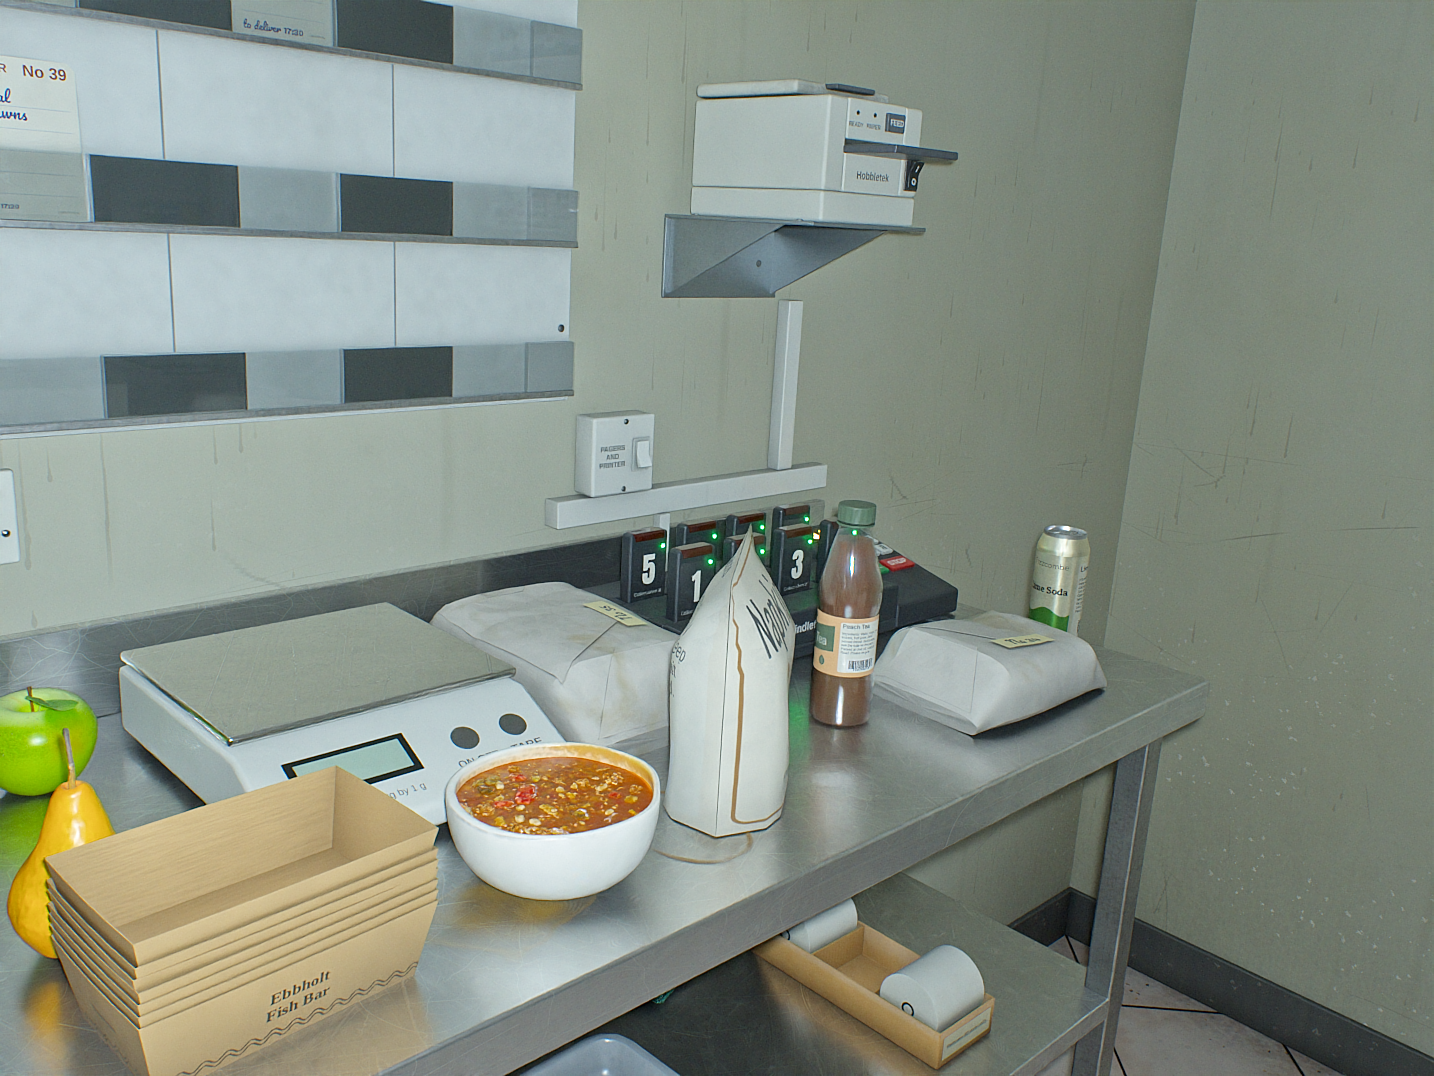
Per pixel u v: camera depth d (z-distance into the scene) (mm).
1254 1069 2050
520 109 1163
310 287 1059
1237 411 2041
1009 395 1875
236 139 989
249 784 799
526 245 1189
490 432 1234
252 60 985
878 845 885
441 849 832
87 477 979
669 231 1330
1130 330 2090
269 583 1105
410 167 1099
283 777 812
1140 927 2287
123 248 949
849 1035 1236
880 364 1642
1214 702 2137
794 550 1264
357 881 639
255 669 932
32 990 664
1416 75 1790
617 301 1310
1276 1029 2121
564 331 1255
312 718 852
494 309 1192
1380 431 1886
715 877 816
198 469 1039
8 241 894
